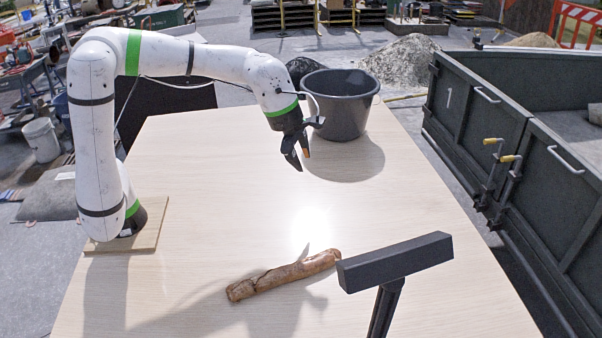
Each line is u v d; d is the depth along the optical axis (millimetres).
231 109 1818
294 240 1037
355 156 1394
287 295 876
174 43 835
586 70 1823
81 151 704
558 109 1983
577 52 1797
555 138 960
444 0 6971
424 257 322
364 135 1528
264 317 824
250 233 1070
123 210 856
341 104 1336
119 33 772
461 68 1490
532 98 1913
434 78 1786
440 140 1781
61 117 3198
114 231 835
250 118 1718
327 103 1350
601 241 798
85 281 916
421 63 3956
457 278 875
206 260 984
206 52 877
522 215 1186
